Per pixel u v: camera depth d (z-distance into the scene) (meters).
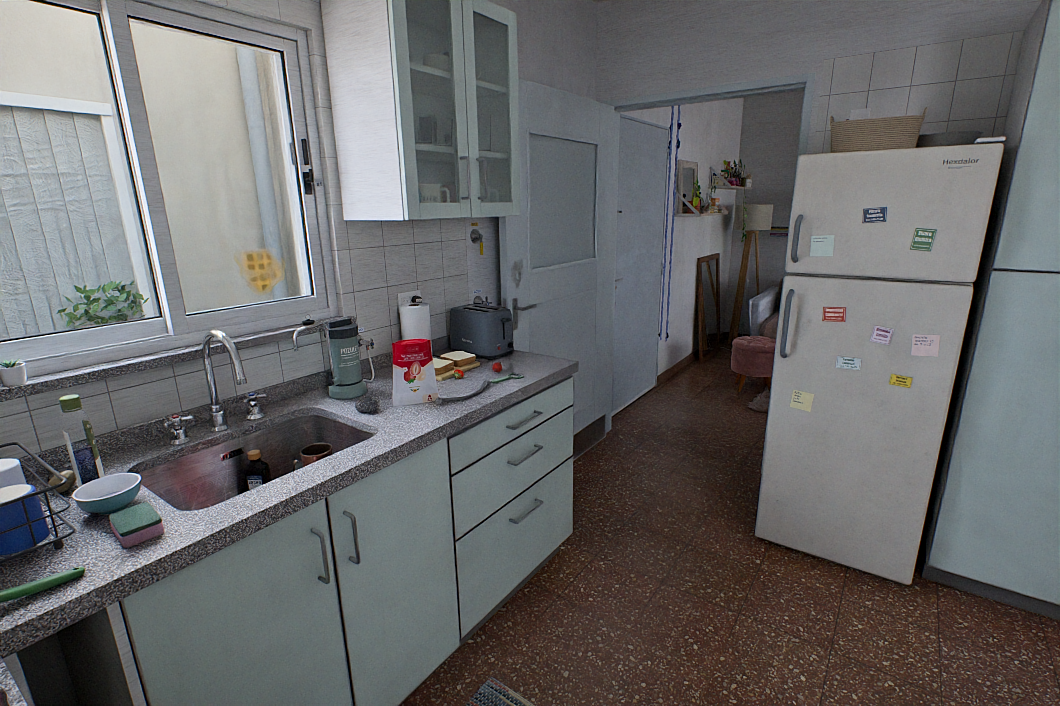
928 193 1.739
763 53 2.487
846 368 1.994
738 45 2.539
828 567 2.225
